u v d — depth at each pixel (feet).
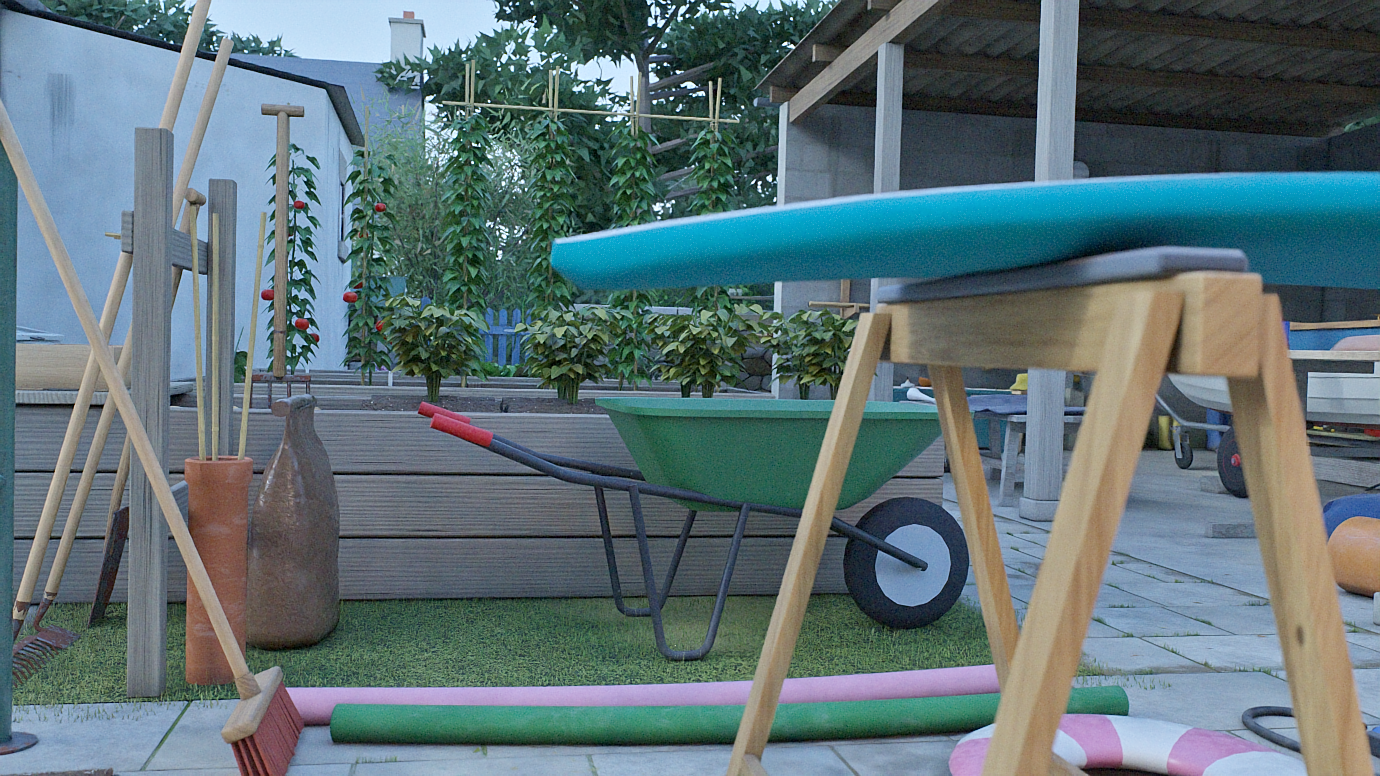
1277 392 2.699
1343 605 12.046
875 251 2.995
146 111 27.878
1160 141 33.155
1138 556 14.731
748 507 9.409
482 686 8.367
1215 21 25.480
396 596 11.002
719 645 9.702
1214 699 8.544
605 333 11.772
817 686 7.925
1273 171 33.848
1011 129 32.310
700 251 3.068
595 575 11.345
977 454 4.603
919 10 22.613
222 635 6.621
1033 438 17.768
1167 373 2.727
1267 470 2.762
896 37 23.900
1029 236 2.970
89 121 27.653
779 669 4.501
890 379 24.425
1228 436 21.810
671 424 9.029
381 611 10.496
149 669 7.888
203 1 8.390
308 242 18.391
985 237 2.965
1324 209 2.956
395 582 10.996
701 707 7.277
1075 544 2.655
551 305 18.052
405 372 11.612
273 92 28.395
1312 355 14.229
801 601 4.506
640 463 10.091
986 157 32.201
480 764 6.815
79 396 8.327
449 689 7.509
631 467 11.376
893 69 24.219
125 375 9.224
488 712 7.120
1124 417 2.640
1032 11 24.689
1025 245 3.019
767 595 11.692
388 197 18.045
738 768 4.500
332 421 10.843
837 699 7.939
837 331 12.341
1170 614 11.388
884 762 7.034
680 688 7.712
